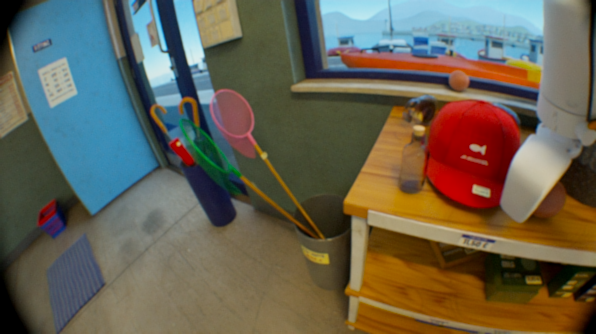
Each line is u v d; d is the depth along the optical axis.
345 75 0.717
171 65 1.182
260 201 1.320
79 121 1.318
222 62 0.859
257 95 0.866
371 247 0.576
